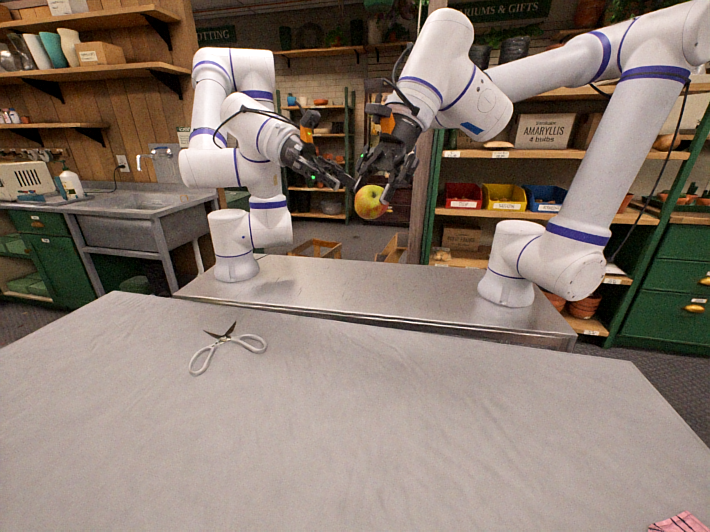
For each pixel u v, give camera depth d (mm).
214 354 714
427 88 548
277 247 3636
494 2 3386
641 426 533
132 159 2264
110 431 532
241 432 528
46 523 407
